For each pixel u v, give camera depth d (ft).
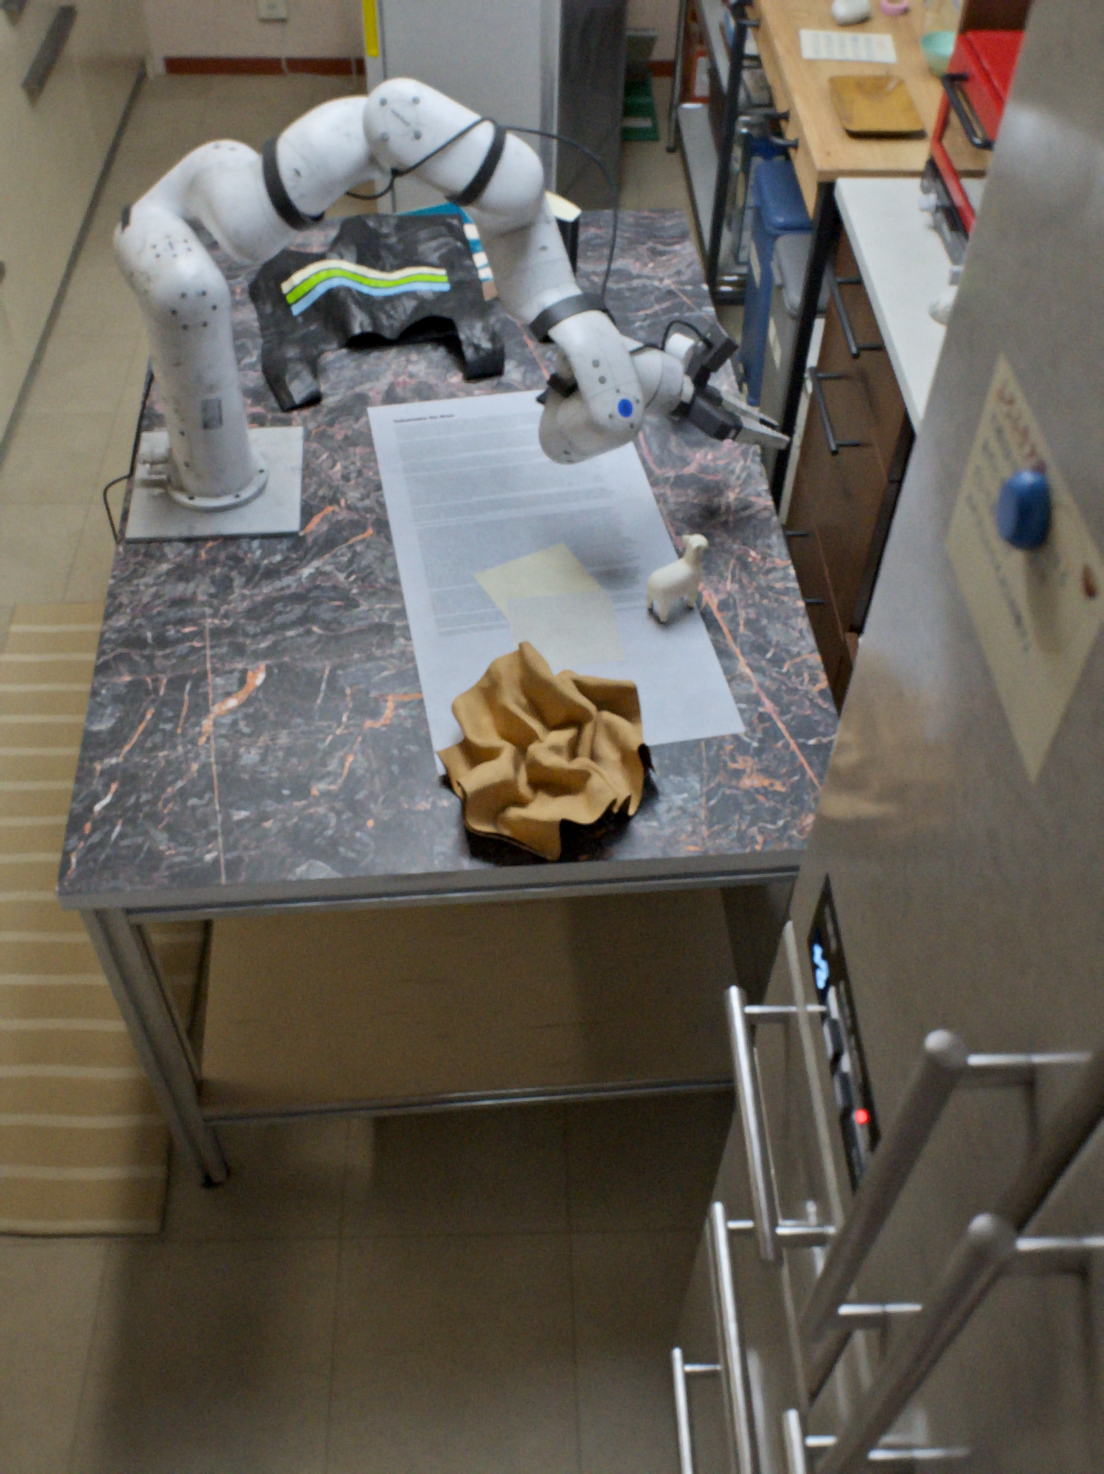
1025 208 1.747
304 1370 5.631
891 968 2.382
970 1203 1.993
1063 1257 1.591
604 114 10.778
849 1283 2.253
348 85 13.375
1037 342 1.713
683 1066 5.718
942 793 2.098
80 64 10.978
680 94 12.232
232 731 4.793
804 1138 3.082
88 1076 6.453
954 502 2.029
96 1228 5.973
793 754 4.776
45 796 7.538
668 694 4.949
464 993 5.924
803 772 4.723
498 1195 6.130
